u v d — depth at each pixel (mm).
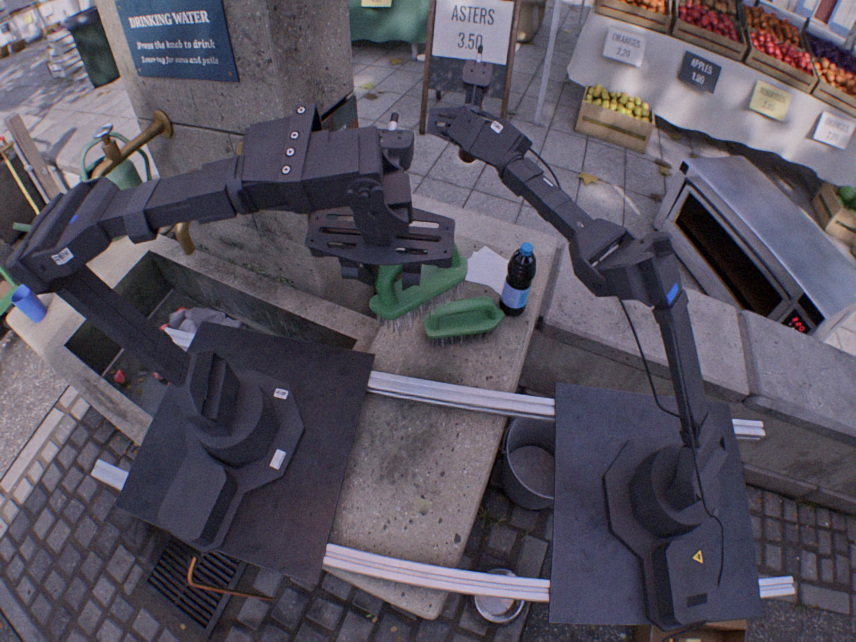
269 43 546
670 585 450
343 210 409
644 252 427
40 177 1624
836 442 945
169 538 1134
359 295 1204
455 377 755
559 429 655
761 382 1001
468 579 518
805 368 1028
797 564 1067
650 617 459
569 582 506
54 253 259
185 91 675
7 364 1472
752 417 1042
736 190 1705
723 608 459
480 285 895
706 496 498
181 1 526
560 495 587
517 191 533
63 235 266
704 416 456
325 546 533
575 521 561
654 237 439
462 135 572
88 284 358
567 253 1293
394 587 532
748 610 451
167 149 824
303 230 835
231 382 566
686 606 429
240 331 757
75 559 1029
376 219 326
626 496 574
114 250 1086
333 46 692
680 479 456
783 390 982
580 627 1029
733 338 1099
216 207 288
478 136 558
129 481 559
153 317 1156
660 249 433
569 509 573
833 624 905
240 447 549
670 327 406
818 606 949
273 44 550
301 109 294
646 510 522
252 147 290
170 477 573
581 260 457
